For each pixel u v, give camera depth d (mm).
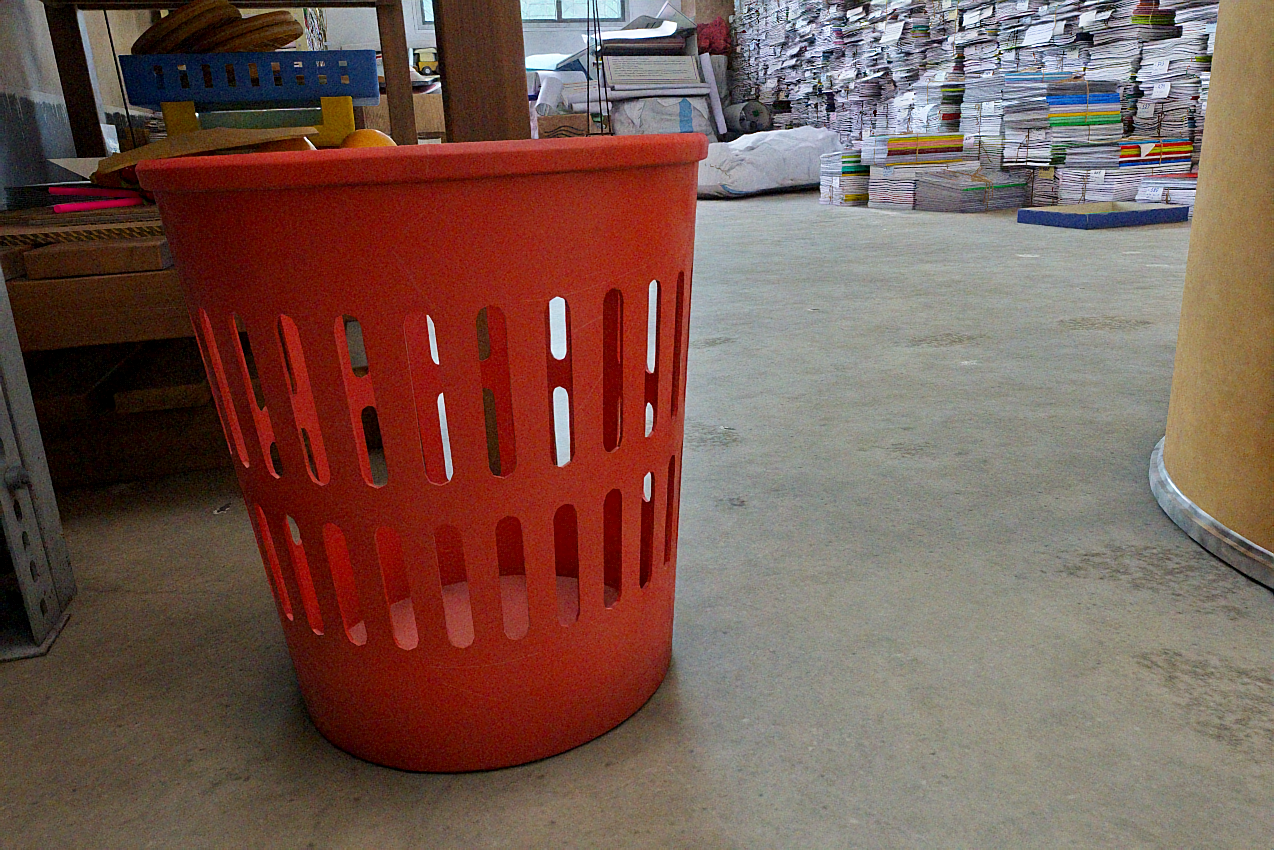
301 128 976
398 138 2207
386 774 423
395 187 321
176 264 383
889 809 386
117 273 661
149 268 664
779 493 733
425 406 573
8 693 504
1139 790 389
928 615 538
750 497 728
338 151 314
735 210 3649
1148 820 373
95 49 2459
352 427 356
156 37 1426
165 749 449
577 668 418
